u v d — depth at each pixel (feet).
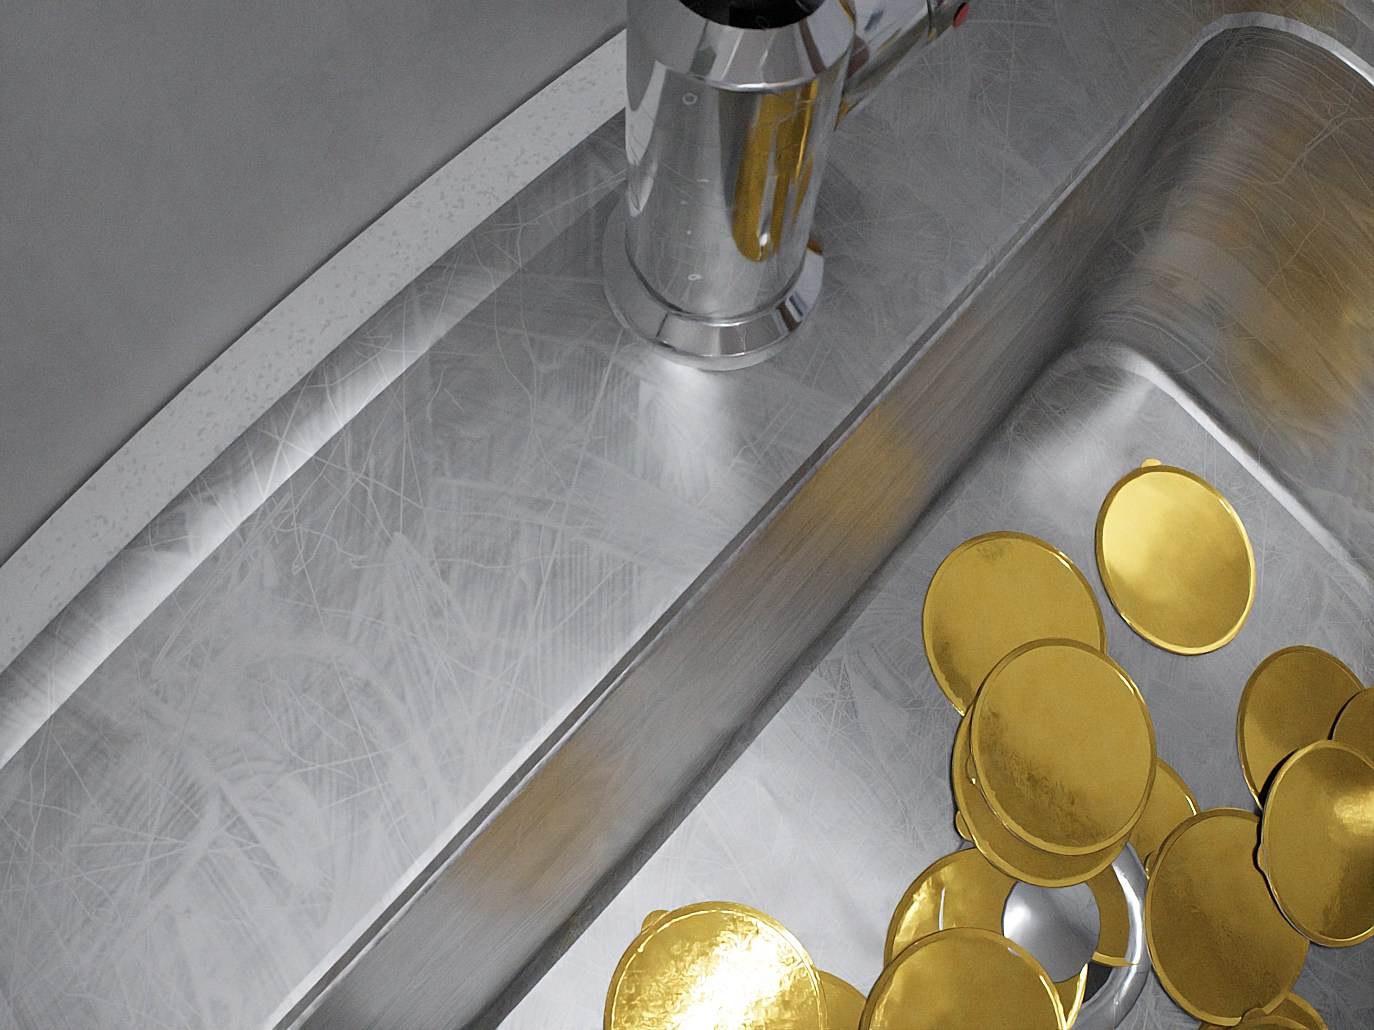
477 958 0.874
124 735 0.633
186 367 0.729
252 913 0.601
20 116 0.481
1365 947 1.163
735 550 0.711
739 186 0.599
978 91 0.867
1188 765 1.242
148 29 0.515
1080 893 1.171
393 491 0.704
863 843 1.192
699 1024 1.105
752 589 0.808
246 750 0.636
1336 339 1.176
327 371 0.729
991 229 0.812
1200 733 1.258
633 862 1.167
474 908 0.748
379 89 0.704
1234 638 1.306
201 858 0.610
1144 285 1.333
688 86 0.537
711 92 0.534
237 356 0.744
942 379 0.893
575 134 0.832
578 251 0.781
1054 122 0.861
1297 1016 1.129
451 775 0.640
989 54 0.885
